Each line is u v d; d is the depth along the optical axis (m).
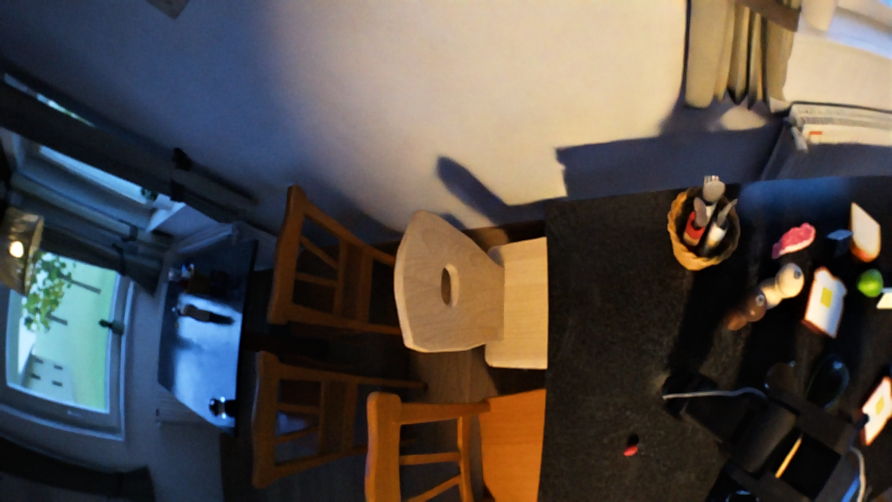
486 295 0.964
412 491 1.431
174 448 1.768
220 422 1.105
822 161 0.562
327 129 0.942
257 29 0.561
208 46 0.573
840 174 0.569
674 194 0.611
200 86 0.697
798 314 0.411
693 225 0.452
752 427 0.186
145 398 1.671
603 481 0.519
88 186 1.342
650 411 0.524
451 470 1.386
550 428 0.603
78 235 1.277
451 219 1.534
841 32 0.225
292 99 0.805
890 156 0.329
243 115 0.846
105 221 1.413
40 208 1.054
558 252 0.702
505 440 0.908
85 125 0.606
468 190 1.275
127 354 1.616
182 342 1.447
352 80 0.753
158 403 1.695
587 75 0.686
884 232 0.279
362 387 1.734
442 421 1.482
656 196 0.629
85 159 0.715
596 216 0.683
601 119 0.826
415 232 0.775
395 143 1.012
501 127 0.914
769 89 0.469
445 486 0.747
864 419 0.151
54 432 0.845
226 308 1.258
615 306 0.616
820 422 0.120
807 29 0.293
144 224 1.790
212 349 1.249
